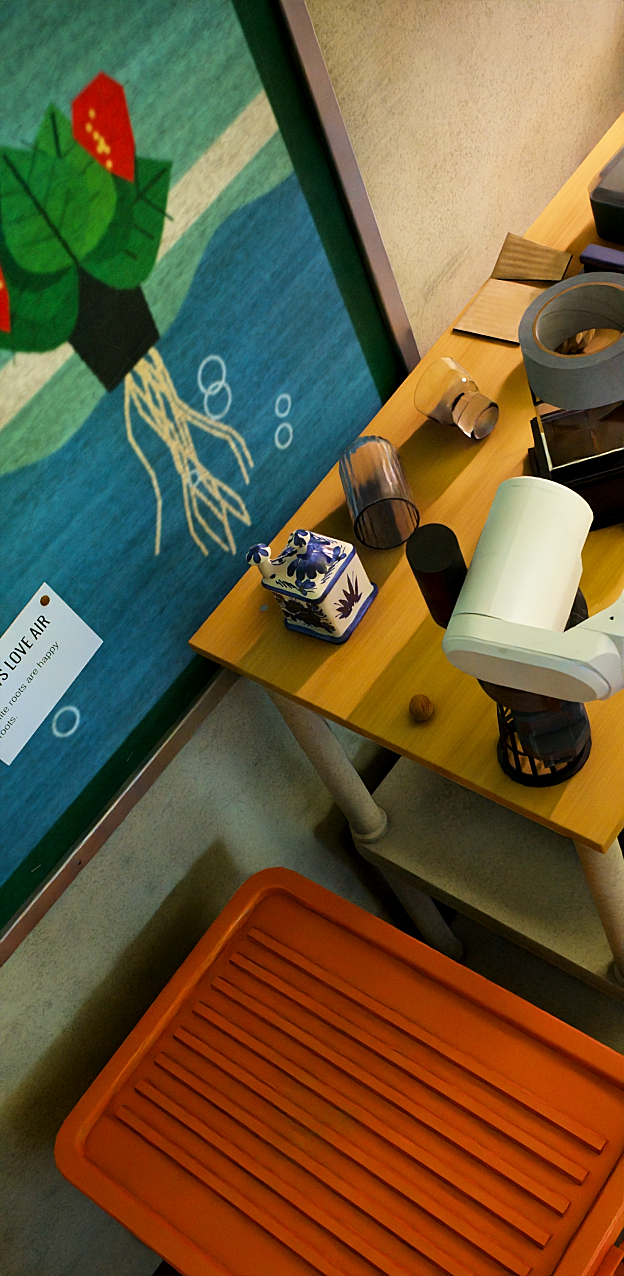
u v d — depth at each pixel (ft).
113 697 4.265
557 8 4.701
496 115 4.670
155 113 3.520
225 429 4.172
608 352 3.437
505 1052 4.296
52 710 4.080
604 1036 6.059
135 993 5.101
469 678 3.853
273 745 5.141
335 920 4.707
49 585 3.868
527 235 4.785
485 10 4.418
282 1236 4.182
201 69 3.579
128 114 3.458
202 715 4.604
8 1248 5.143
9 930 4.296
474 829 5.242
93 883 4.638
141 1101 4.591
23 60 3.183
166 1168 4.436
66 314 3.545
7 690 3.900
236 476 4.296
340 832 5.802
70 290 3.526
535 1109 4.151
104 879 4.676
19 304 3.424
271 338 4.172
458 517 4.192
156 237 3.675
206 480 4.196
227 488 4.286
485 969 6.400
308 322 4.273
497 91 4.624
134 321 3.728
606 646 2.509
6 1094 4.747
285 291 4.139
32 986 4.612
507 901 5.036
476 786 3.665
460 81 4.458
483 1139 4.172
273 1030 4.582
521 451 4.257
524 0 4.549
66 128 3.336
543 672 2.582
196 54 3.549
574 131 5.063
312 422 4.481
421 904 5.910
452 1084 4.291
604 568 3.916
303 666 4.063
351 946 4.661
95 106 3.376
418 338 4.823
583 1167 4.034
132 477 3.950
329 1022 4.517
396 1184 4.159
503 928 5.019
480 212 4.814
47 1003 4.714
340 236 4.233
